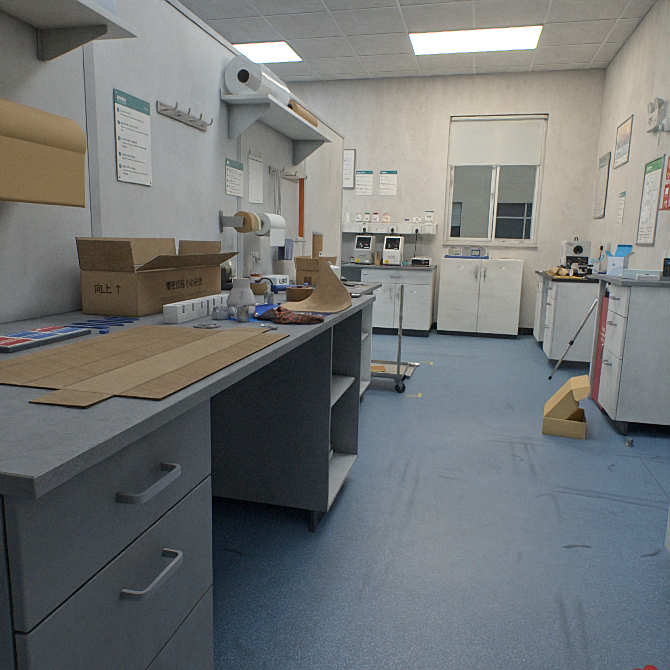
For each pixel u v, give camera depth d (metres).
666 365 3.136
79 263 1.651
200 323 1.556
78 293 1.763
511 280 6.276
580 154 6.302
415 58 5.919
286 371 2.020
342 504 2.328
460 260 6.376
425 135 6.674
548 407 3.321
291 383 2.022
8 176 1.283
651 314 3.113
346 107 6.846
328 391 1.993
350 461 2.510
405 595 1.742
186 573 0.968
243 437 2.106
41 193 1.385
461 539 2.078
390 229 6.661
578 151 6.302
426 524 2.181
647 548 2.049
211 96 2.531
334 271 1.912
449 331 6.587
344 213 7.063
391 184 6.859
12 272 1.505
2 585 0.607
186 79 2.311
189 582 0.981
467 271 6.377
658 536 2.136
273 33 5.310
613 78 5.707
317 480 2.060
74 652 0.692
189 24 2.305
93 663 0.730
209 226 2.596
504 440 3.130
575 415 3.450
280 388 2.036
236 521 2.167
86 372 0.966
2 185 1.270
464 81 6.473
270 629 1.576
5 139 1.263
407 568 1.886
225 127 2.689
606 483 2.599
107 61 1.824
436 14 4.766
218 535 2.063
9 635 0.617
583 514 2.295
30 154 1.338
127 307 1.634
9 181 1.287
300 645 1.517
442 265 6.435
